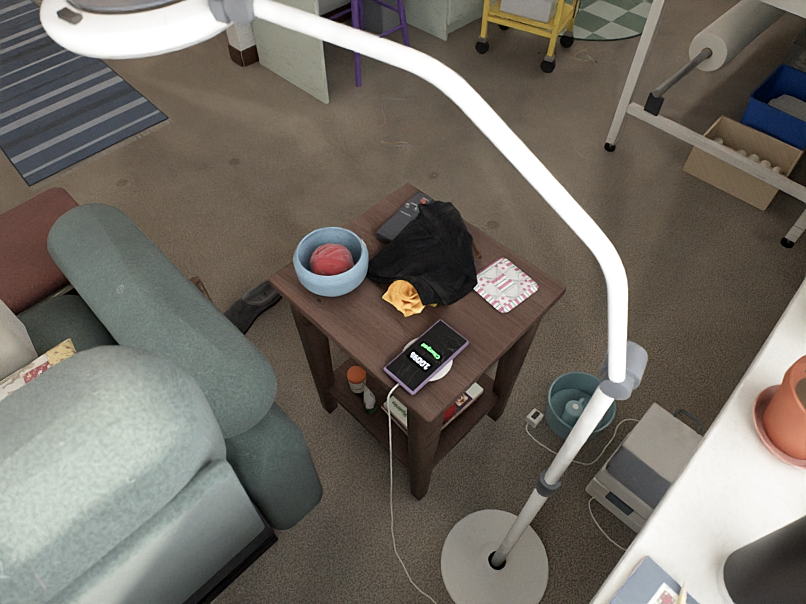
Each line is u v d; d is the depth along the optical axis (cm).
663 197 217.9
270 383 101.2
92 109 252.6
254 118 248.1
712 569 57.7
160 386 54.4
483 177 224.1
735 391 71.2
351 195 217.2
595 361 171.9
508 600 128.7
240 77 269.0
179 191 218.5
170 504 52.9
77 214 122.2
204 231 205.1
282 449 104.8
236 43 267.1
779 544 47.4
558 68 275.4
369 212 126.2
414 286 105.6
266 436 103.9
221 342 102.2
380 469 150.9
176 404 54.3
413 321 108.0
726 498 62.3
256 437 103.8
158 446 51.6
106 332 124.4
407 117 248.7
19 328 116.2
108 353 55.5
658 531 60.2
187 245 200.8
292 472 110.2
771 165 228.6
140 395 52.5
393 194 129.9
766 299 187.1
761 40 298.6
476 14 303.6
